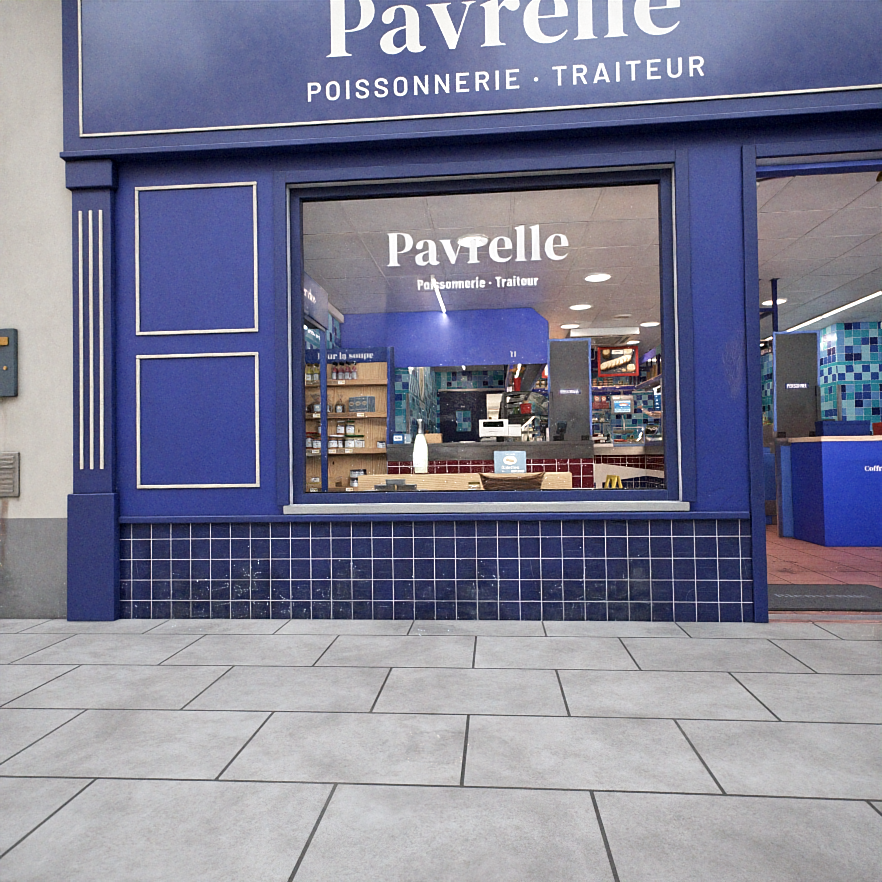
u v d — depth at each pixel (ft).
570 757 5.206
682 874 3.765
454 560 9.568
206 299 9.992
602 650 7.983
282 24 9.768
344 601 9.695
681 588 9.281
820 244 17.320
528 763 5.115
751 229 9.267
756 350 9.221
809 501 16.942
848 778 4.835
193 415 9.965
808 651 7.848
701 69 9.222
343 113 9.655
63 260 10.206
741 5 9.196
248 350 9.915
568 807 4.479
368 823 4.324
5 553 10.171
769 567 13.441
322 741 5.569
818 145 9.217
